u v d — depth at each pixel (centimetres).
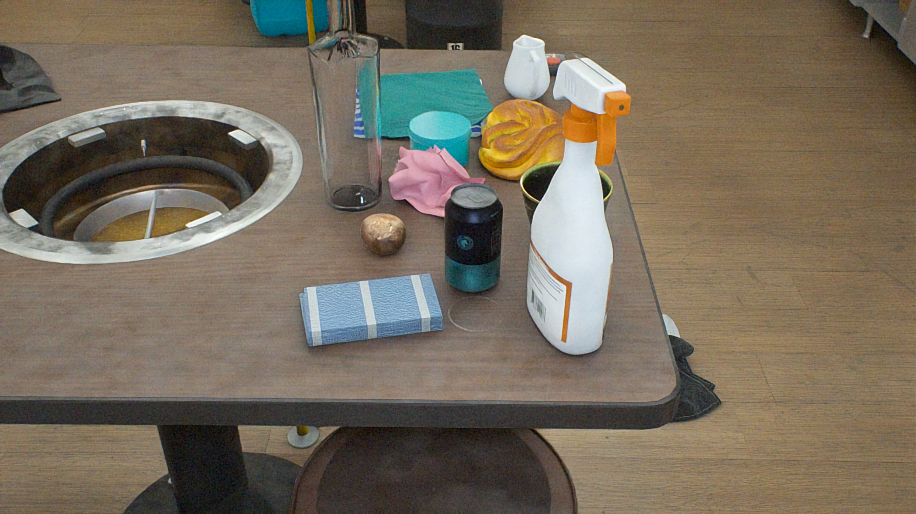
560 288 80.2
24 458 167.3
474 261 88.4
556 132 111.7
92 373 81.4
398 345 84.9
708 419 176.9
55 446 169.7
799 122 282.8
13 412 79.5
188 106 125.5
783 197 245.9
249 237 99.5
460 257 88.5
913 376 187.9
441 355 83.8
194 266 95.0
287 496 158.4
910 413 179.1
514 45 124.7
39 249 96.8
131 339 85.3
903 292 211.5
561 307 81.1
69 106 125.5
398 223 96.6
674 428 174.8
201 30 340.9
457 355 83.8
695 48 331.6
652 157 263.6
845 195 247.0
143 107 124.9
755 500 160.9
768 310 205.3
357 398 79.1
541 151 109.7
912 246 227.0
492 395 79.5
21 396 79.0
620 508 158.9
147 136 125.5
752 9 365.1
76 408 79.2
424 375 81.6
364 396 79.3
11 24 342.6
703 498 161.0
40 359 82.9
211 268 94.7
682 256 222.4
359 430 112.9
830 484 164.1
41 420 80.1
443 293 91.6
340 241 99.1
